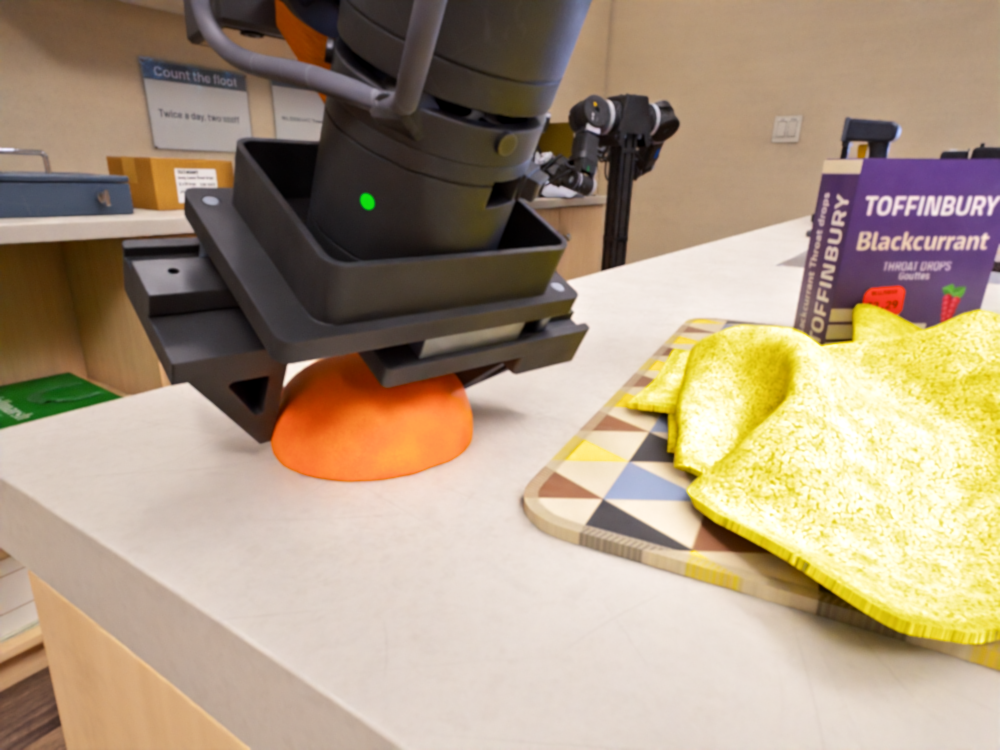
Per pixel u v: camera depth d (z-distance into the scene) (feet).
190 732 0.533
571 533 0.552
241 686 0.459
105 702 0.638
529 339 0.708
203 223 0.568
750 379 0.715
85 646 0.632
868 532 0.529
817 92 9.496
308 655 0.424
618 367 1.050
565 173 6.453
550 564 0.524
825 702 0.399
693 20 10.205
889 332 0.852
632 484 0.633
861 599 0.410
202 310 0.605
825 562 0.468
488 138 0.496
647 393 0.837
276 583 0.494
